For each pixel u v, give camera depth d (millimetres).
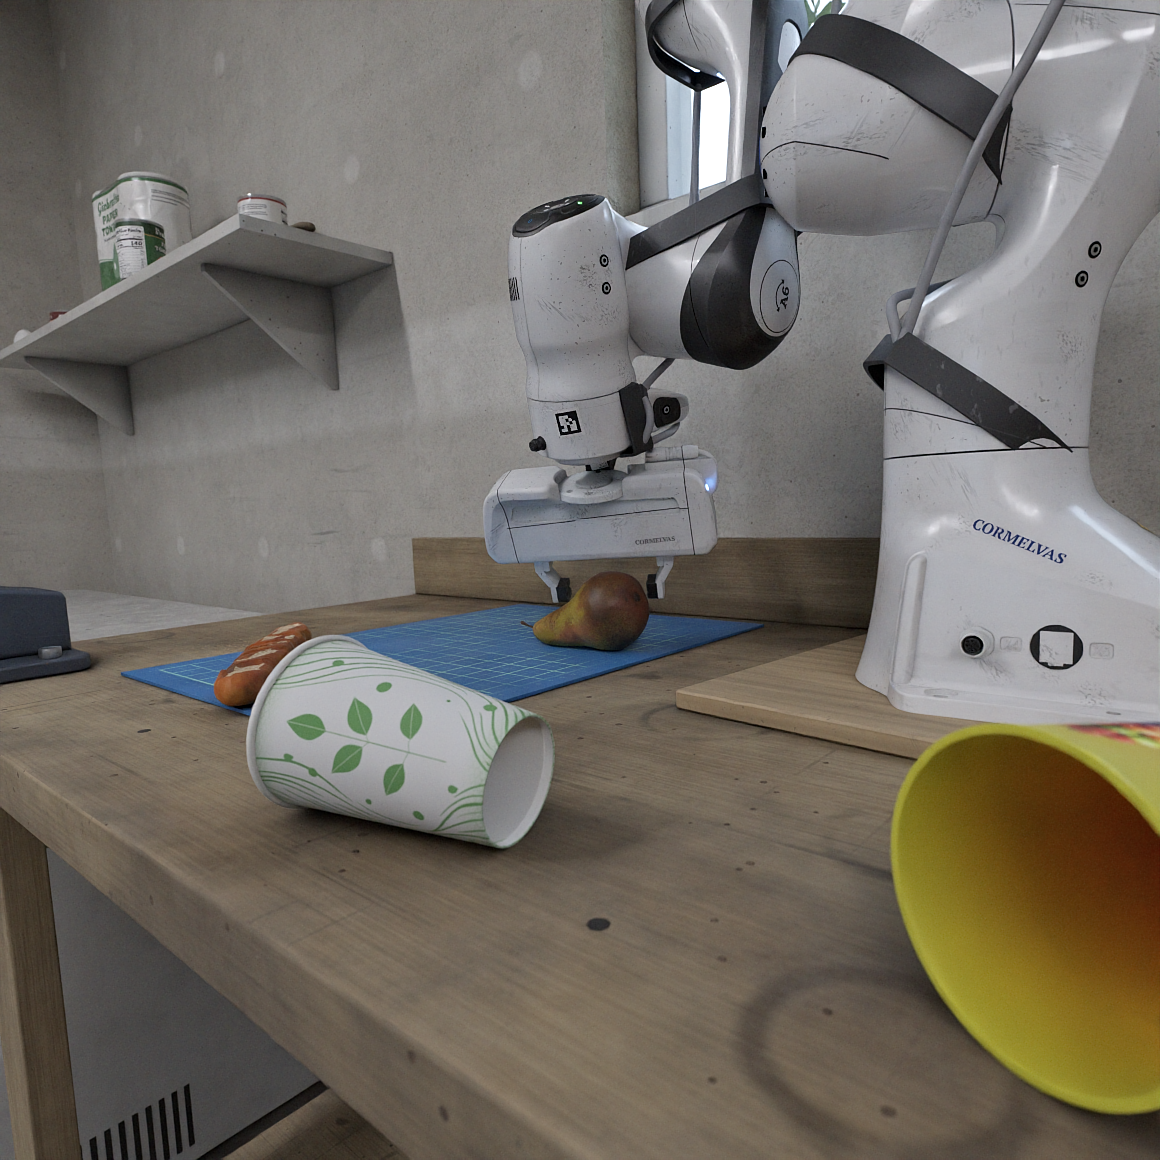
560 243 535
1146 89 390
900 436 464
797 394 806
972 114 409
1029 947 214
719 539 859
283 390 1476
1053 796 230
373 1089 217
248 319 1523
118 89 1797
